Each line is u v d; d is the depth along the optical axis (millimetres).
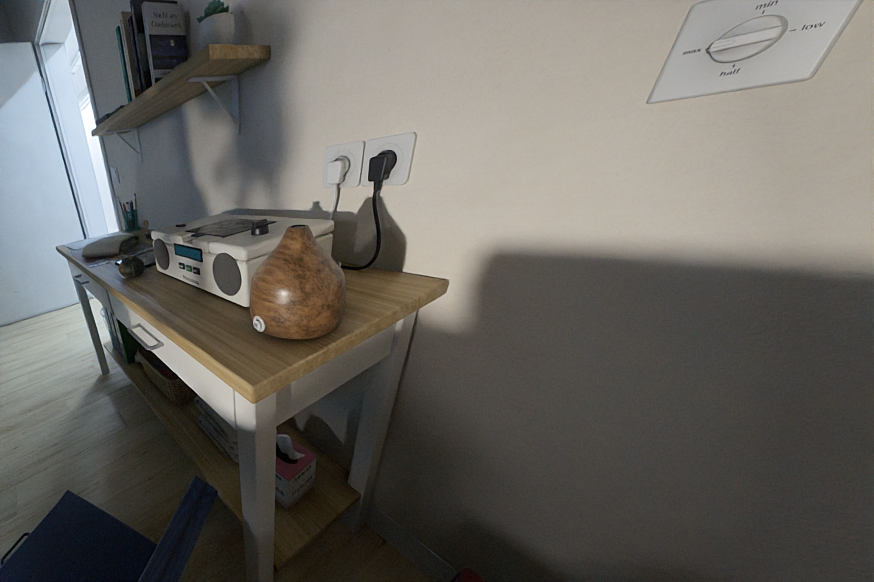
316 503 793
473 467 596
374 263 630
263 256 515
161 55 833
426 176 508
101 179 6046
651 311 365
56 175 2502
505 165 428
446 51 440
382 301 493
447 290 536
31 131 2327
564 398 454
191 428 1087
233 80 775
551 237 413
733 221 307
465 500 630
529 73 384
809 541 328
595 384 423
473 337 526
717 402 348
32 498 1136
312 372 482
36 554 905
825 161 265
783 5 257
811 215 277
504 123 416
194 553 892
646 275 360
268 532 582
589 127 360
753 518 352
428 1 439
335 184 619
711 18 282
